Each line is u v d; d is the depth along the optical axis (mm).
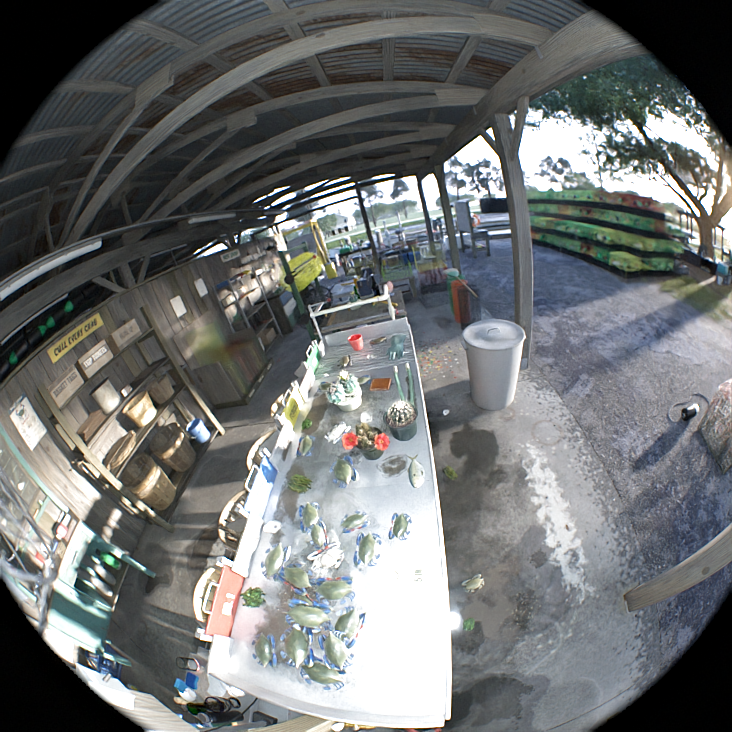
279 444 1151
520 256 1848
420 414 1203
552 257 5762
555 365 2364
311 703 266
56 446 996
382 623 501
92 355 1357
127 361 2067
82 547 719
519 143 1196
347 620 503
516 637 693
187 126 1384
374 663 390
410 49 836
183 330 2991
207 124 1467
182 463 2240
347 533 792
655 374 1652
